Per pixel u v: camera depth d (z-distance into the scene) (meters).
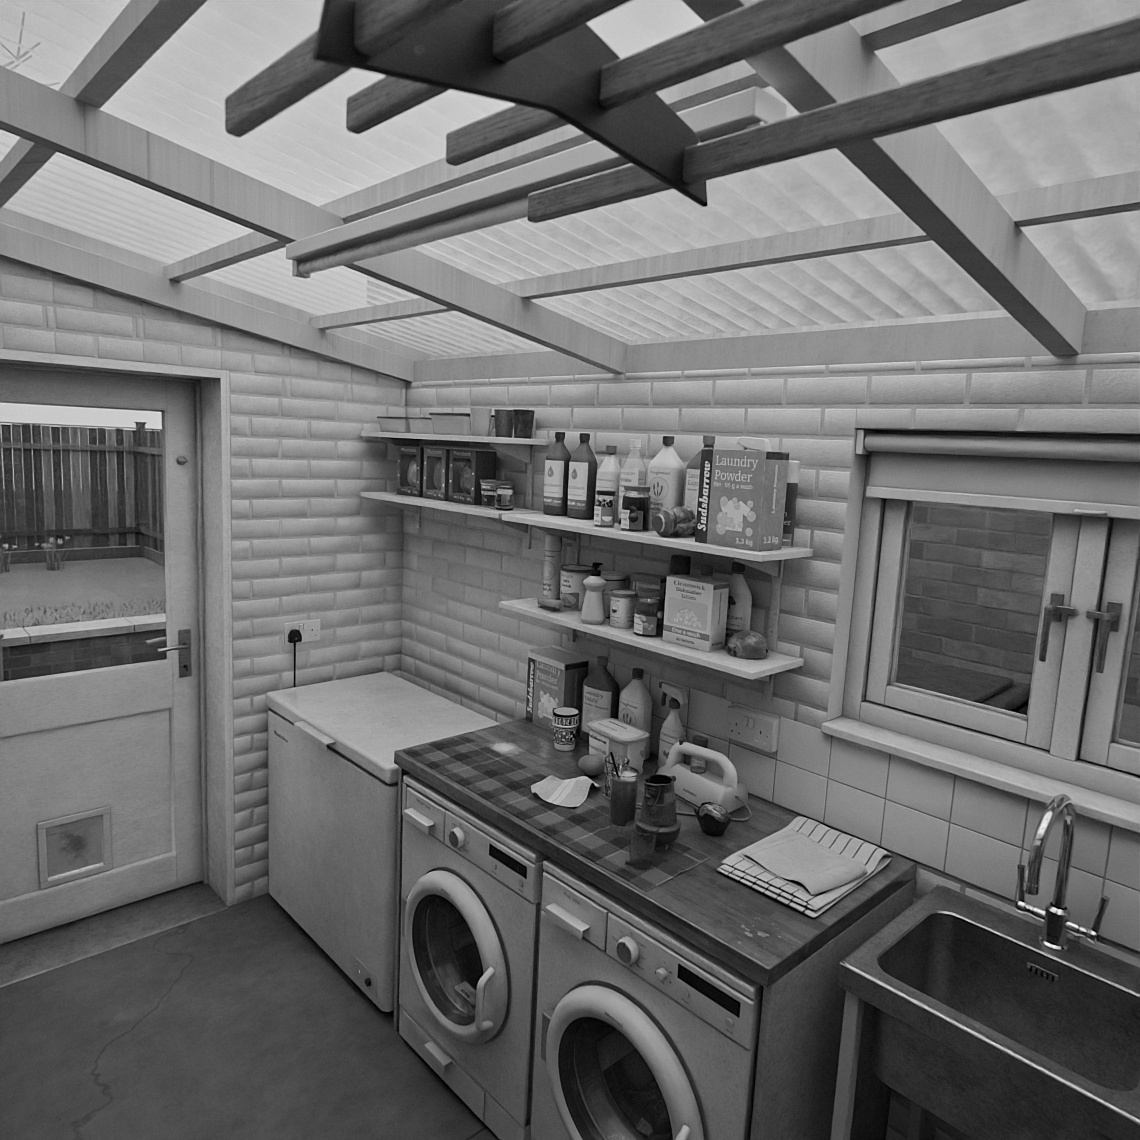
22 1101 2.191
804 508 2.038
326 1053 2.412
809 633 2.049
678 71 0.549
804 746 2.075
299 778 2.883
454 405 3.112
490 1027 2.039
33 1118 2.140
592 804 2.093
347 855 2.646
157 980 2.693
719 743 2.273
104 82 1.354
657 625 2.219
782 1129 1.586
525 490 2.829
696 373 2.258
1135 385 1.517
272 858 3.108
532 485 2.793
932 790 1.839
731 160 0.639
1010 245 1.282
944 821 1.824
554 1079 1.865
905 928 1.662
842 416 1.948
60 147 1.437
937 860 1.841
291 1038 2.465
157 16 1.126
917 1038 1.479
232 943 2.906
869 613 2.007
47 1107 2.176
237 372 2.882
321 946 2.834
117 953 2.821
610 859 1.818
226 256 2.282
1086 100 2.820
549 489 2.595
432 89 0.591
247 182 1.647
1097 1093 1.246
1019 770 1.761
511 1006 2.048
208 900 3.153
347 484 3.227
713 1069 1.577
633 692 2.397
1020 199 1.268
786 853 1.834
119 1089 2.246
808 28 0.481
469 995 2.235
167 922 3.002
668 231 4.194
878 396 1.880
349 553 3.277
